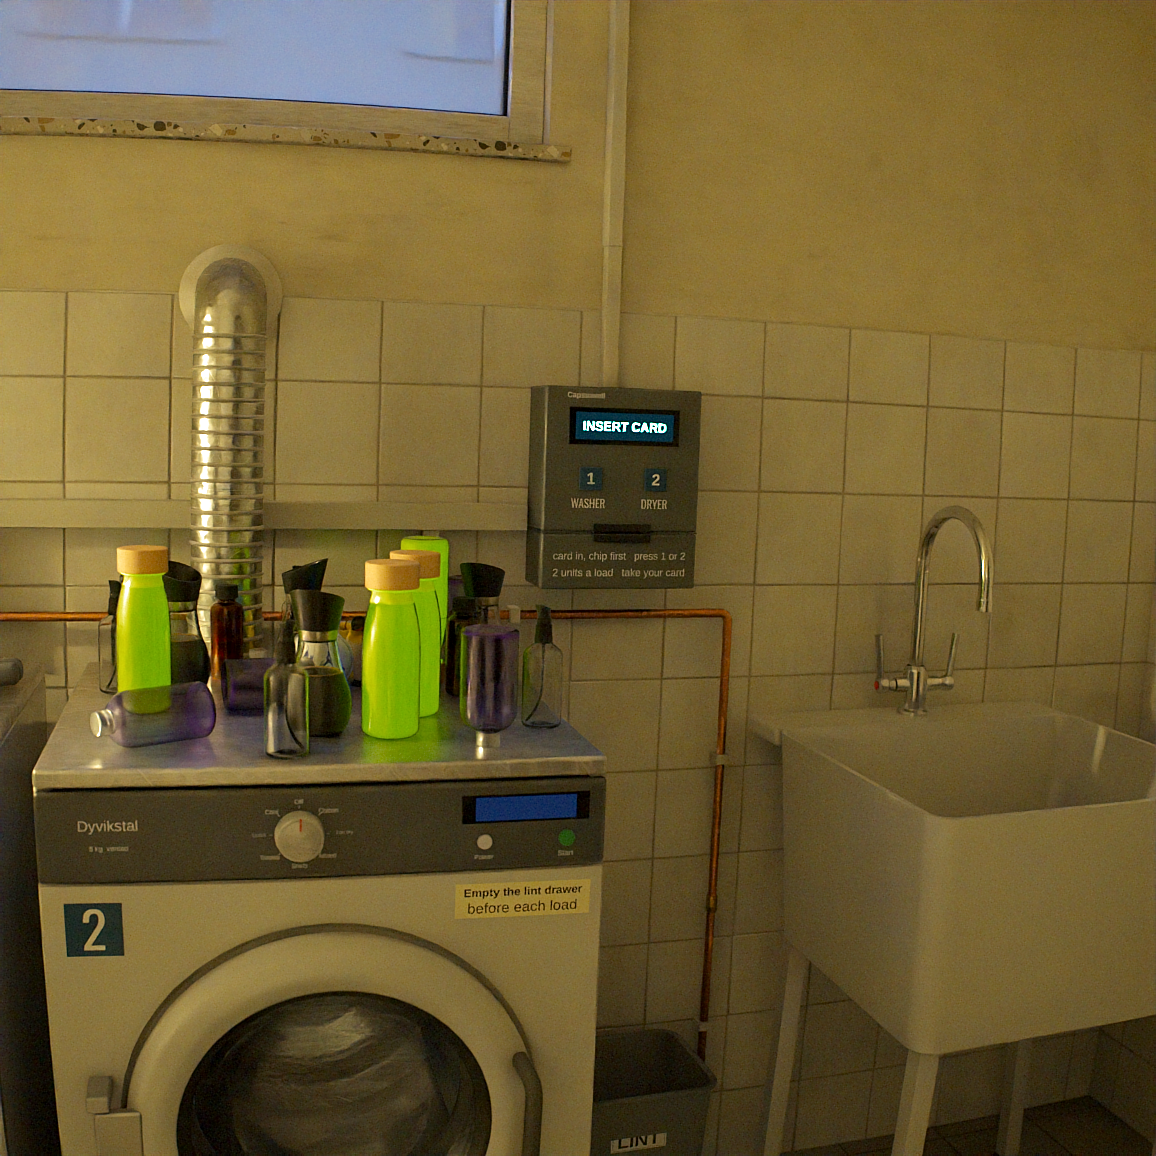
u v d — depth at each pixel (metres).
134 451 1.809
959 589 2.186
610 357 1.948
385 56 1.904
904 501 2.138
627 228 1.967
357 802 1.311
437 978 1.314
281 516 1.840
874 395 2.101
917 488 2.142
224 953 1.299
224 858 1.281
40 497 1.781
